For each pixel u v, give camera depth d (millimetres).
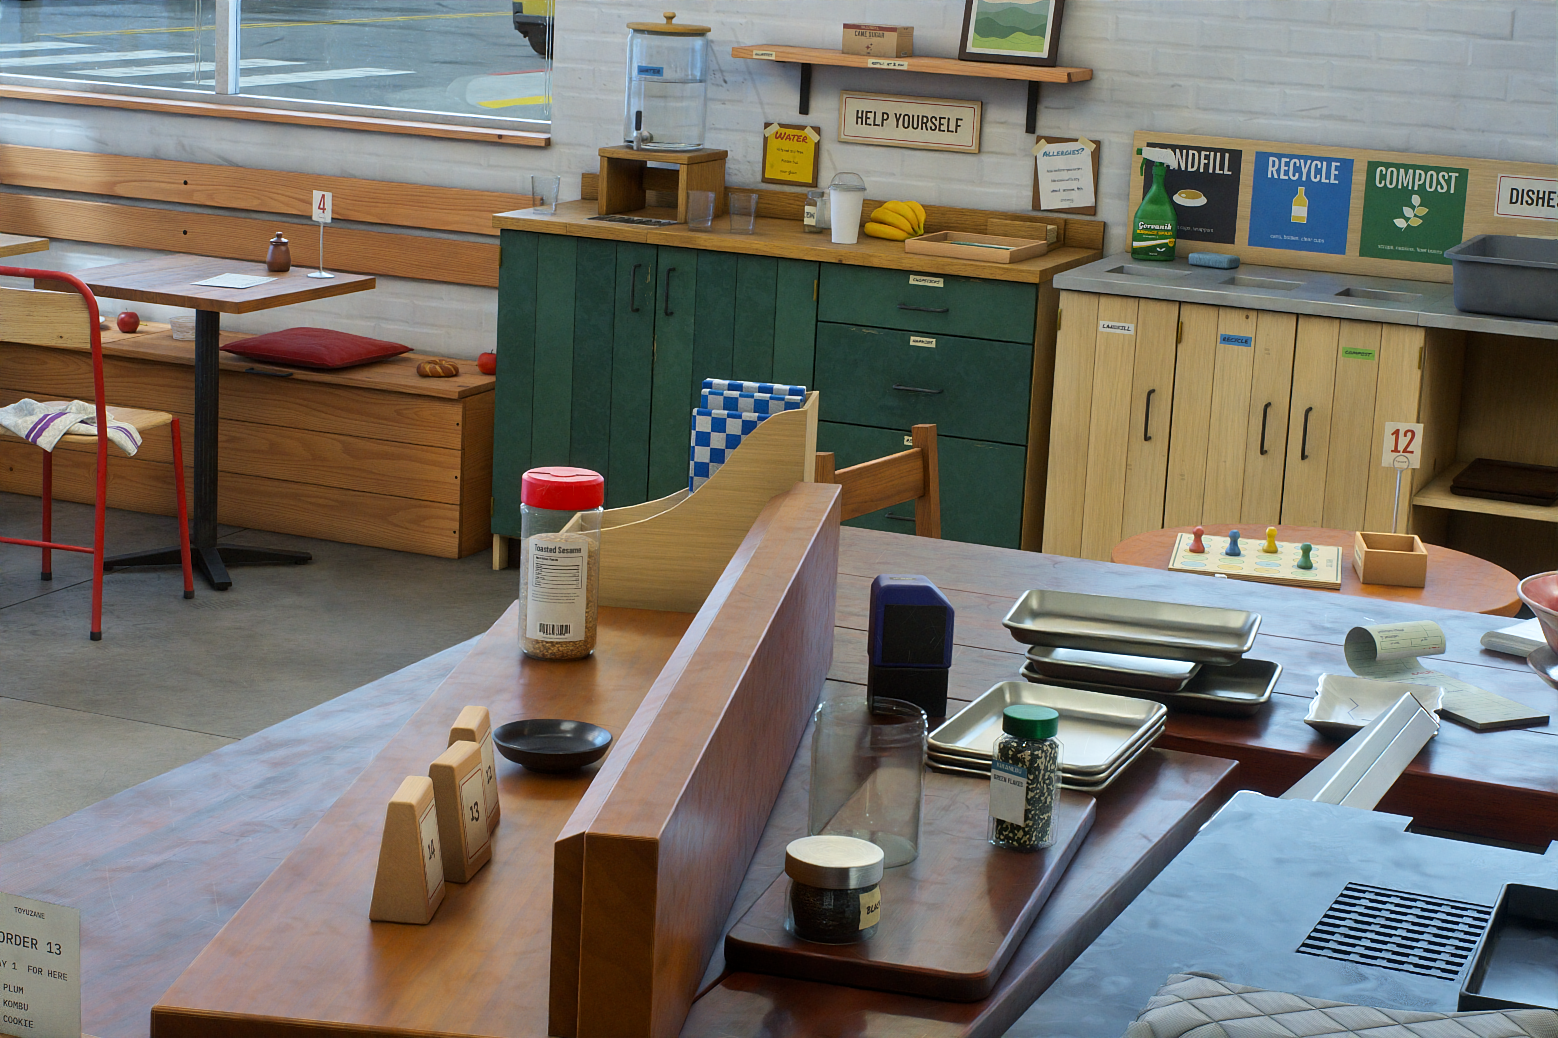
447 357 8242
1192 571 4755
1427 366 6703
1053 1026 1233
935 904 2151
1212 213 7321
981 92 7519
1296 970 1312
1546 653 2773
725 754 2074
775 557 2520
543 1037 1821
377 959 1935
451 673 2620
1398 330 6663
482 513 7939
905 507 7260
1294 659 2979
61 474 8288
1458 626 3151
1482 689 2878
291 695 6515
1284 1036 1162
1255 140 7252
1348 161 7171
